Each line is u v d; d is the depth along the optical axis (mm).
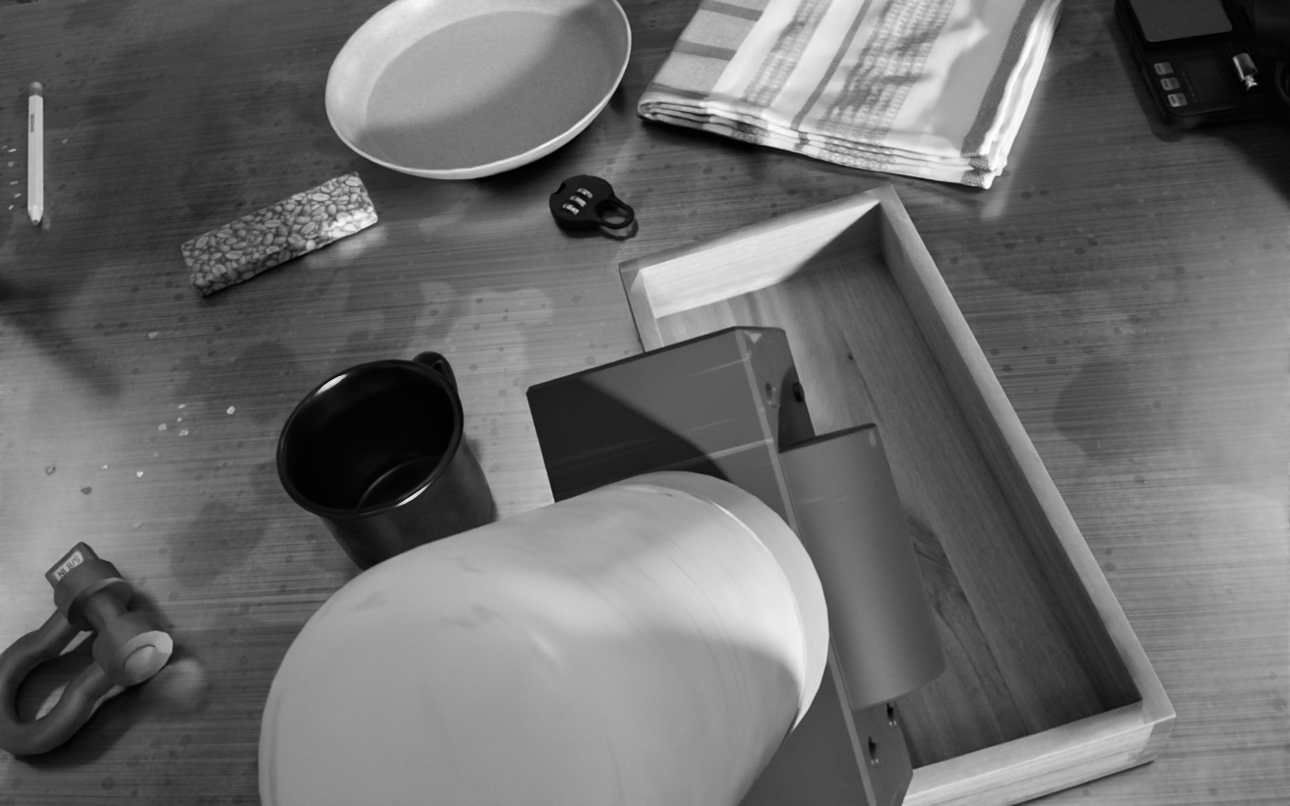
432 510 589
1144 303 658
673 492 284
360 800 196
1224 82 731
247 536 666
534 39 881
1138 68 767
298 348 744
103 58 970
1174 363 632
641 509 258
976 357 592
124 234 835
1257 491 581
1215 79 734
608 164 796
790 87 793
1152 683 484
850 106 761
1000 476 586
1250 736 514
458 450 594
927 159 727
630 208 756
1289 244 665
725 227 744
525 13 901
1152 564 568
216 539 668
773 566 279
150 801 582
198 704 609
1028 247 695
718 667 221
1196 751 514
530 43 879
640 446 338
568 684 188
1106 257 681
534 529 223
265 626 630
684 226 751
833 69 797
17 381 768
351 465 653
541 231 769
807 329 673
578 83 843
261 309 769
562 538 220
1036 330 659
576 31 878
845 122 753
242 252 783
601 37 864
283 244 782
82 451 723
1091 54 781
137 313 786
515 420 682
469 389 701
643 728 189
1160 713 476
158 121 906
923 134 736
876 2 827
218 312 774
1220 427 605
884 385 641
